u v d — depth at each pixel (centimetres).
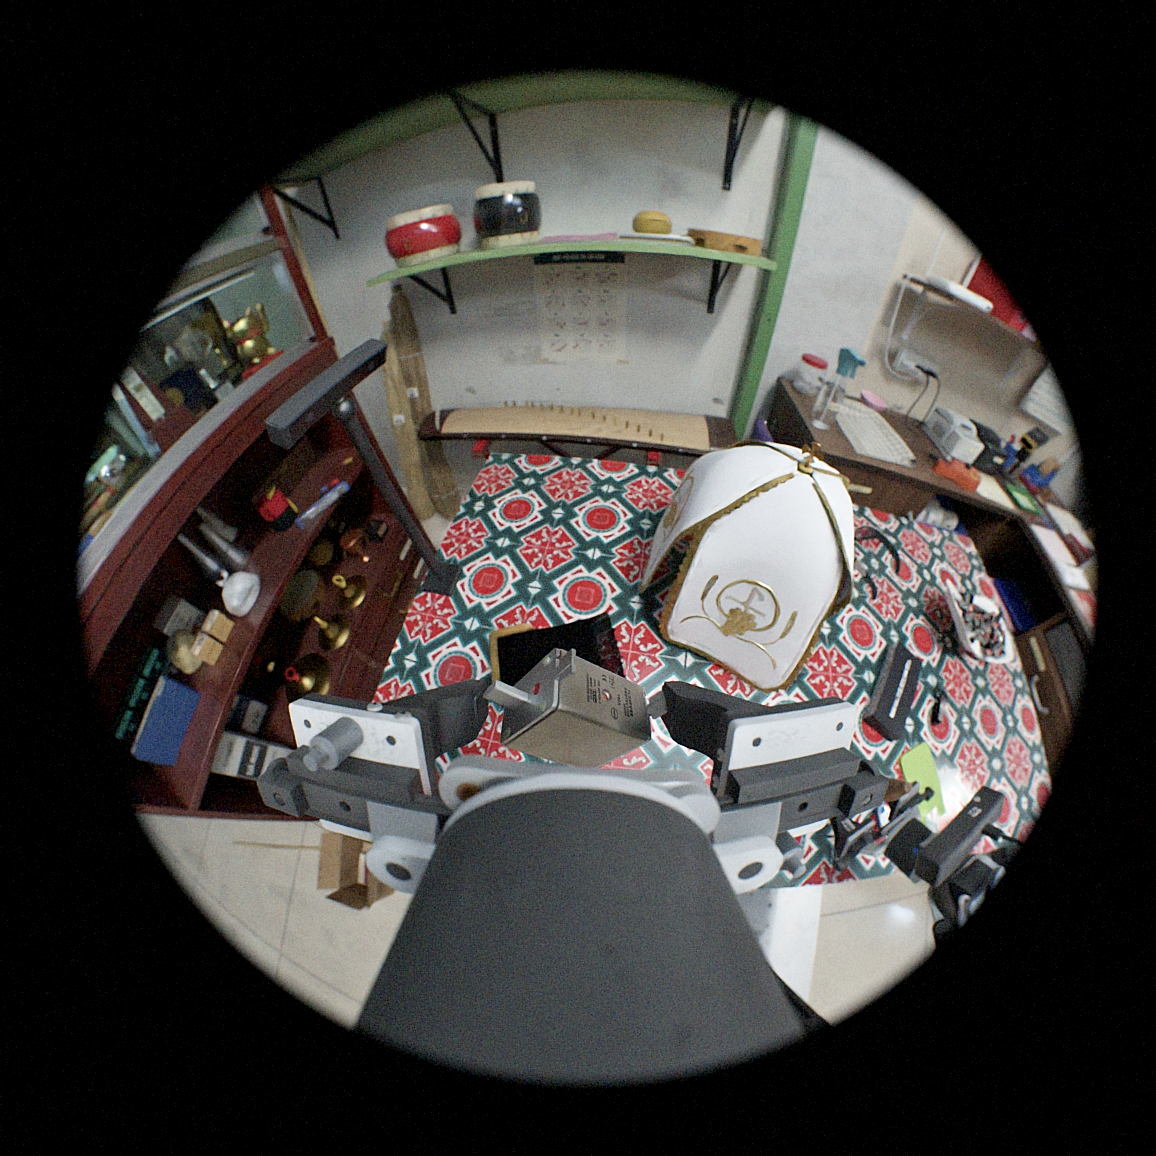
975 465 71.9
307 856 78.4
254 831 79.4
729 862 5.1
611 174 55.3
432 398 128.2
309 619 96.0
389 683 47.1
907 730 38.6
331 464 89.2
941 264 46.9
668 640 49.0
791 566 31.9
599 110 40.2
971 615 41.1
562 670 12.5
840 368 63.7
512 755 41.8
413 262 63.1
